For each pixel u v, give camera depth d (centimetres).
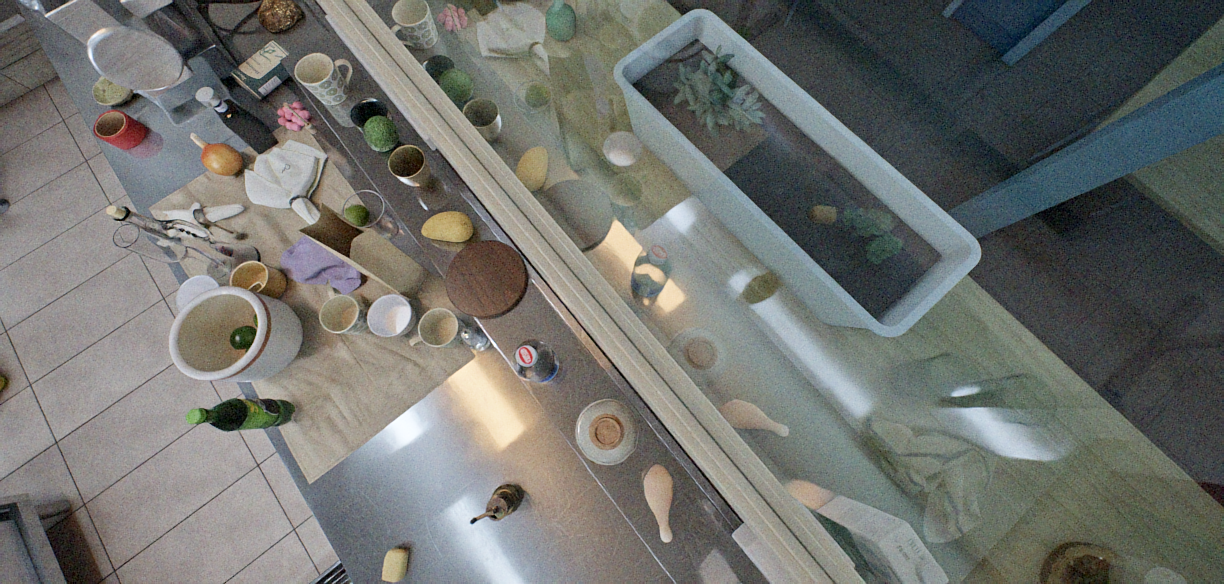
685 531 79.2
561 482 92.7
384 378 98.9
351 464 94.3
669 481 77.8
